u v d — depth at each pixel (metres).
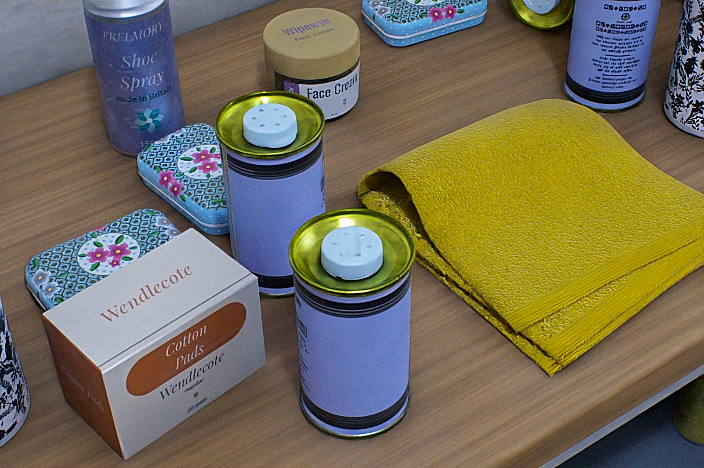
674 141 0.688
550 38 0.780
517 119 0.646
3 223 0.639
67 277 0.574
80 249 0.590
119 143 0.680
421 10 0.771
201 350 0.512
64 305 0.503
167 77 0.657
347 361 0.485
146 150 0.655
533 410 0.530
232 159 0.538
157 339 0.487
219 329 0.513
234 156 0.536
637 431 0.999
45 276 0.575
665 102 0.705
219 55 0.770
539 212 0.619
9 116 0.719
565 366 0.546
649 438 0.993
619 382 0.543
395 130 0.701
